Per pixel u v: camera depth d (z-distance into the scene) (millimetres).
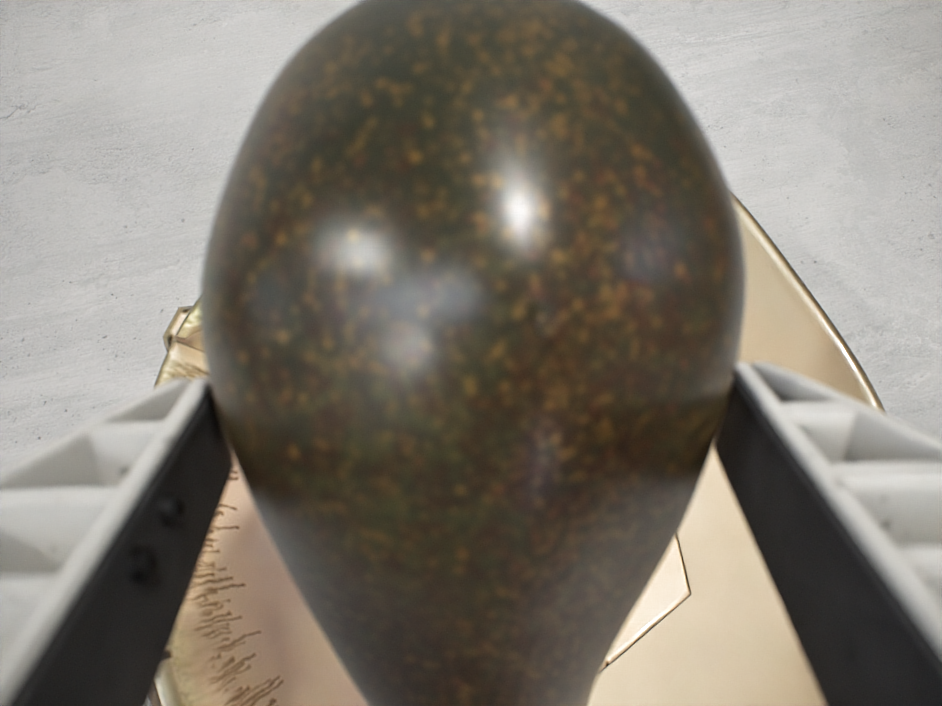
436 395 77
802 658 249
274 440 85
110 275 329
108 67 357
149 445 91
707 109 352
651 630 282
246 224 83
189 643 237
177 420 96
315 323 79
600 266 77
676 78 356
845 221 337
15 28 362
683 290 83
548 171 77
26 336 322
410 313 76
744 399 101
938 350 322
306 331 80
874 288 329
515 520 83
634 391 82
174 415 97
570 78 81
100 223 336
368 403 79
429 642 94
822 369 260
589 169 78
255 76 356
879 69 358
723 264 87
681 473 93
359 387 79
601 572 93
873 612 70
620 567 95
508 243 75
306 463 84
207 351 91
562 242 76
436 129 77
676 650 275
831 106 353
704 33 363
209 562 255
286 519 90
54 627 66
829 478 82
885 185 342
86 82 355
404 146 77
